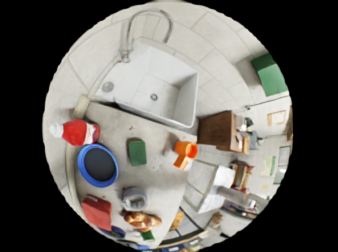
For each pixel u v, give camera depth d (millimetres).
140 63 461
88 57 130
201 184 1528
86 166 206
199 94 960
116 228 159
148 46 436
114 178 240
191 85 647
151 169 321
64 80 78
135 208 226
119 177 262
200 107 1257
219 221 1276
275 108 467
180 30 306
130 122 311
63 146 134
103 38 124
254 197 191
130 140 303
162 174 337
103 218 124
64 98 110
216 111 1221
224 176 497
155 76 764
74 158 184
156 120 520
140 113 444
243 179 1490
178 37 367
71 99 148
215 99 950
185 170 388
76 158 191
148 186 304
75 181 159
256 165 1485
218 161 1840
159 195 315
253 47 161
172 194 342
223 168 494
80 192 155
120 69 345
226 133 1005
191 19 197
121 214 218
